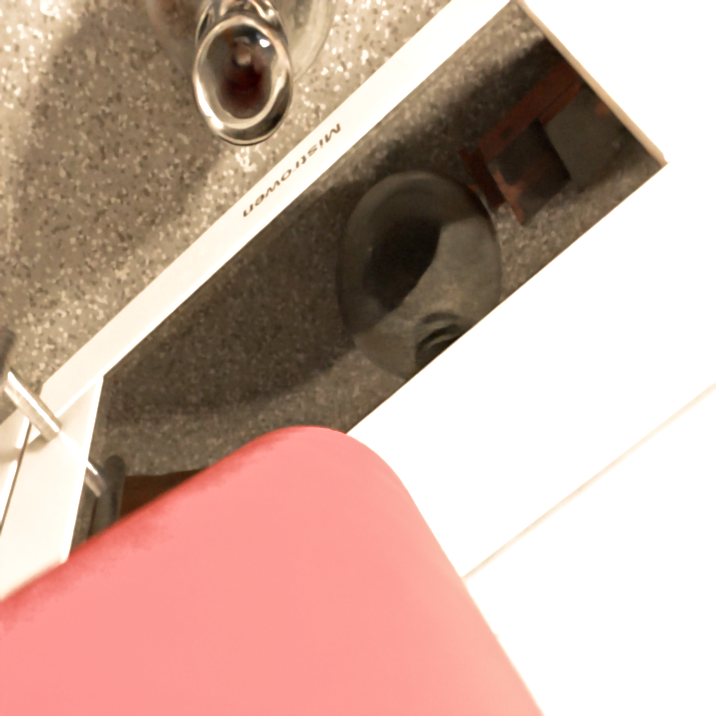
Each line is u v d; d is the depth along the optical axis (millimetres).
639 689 276
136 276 495
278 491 73
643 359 228
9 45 437
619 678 272
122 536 55
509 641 260
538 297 254
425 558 71
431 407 256
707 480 244
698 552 255
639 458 241
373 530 68
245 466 95
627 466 242
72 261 487
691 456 241
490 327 261
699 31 281
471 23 404
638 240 241
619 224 250
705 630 268
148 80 452
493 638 63
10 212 471
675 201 240
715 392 237
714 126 249
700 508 248
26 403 426
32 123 454
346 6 449
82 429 418
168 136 465
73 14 435
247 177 479
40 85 447
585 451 238
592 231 256
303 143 453
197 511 61
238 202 464
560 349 235
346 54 459
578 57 322
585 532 247
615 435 237
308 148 444
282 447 121
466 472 236
